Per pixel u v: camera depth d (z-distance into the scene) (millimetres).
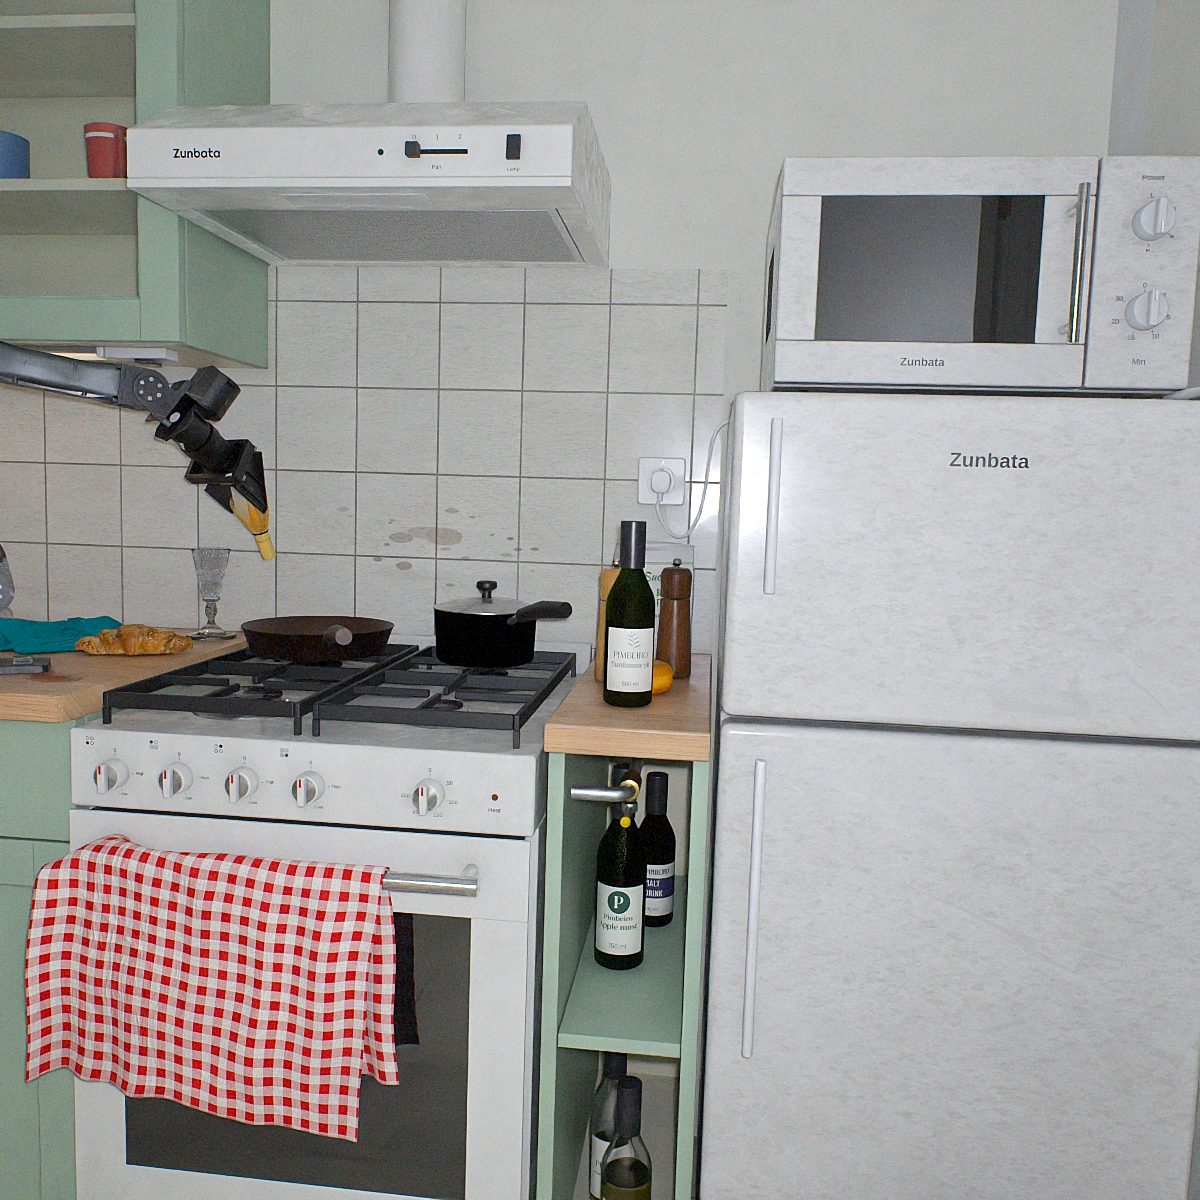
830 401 1096
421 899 1220
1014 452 1078
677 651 1506
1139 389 1138
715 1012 1173
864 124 1659
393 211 1416
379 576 1814
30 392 1859
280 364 1800
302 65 1756
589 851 1535
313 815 1233
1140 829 1099
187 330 1525
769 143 1679
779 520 1113
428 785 1190
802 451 1103
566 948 1308
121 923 1201
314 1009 1170
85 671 1418
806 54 1659
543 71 1710
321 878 1165
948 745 1114
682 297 1709
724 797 1149
